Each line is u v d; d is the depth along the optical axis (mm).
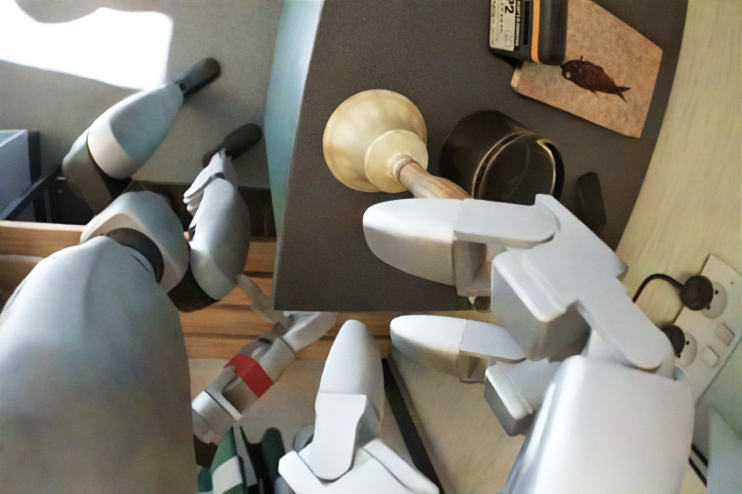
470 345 144
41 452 141
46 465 140
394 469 91
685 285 313
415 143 261
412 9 266
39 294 214
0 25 691
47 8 742
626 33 304
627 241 445
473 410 742
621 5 298
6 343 162
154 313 335
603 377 65
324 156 304
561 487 55
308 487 88
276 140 576
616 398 61
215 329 901
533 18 229
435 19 274
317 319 546
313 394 959
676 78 356
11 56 760
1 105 816
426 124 315
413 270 123
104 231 410
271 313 529
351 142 279
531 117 336
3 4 661
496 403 137
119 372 234
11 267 668
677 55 342
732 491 184
